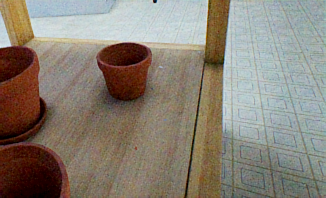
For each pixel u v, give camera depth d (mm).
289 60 922
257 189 556
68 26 1634
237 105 779
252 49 1026
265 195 543
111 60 544
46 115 512
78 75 621
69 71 646
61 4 1804
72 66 665
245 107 766
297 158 600
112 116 474
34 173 323
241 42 1087
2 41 1619
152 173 359
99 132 446
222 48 543
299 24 1127
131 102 499
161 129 426
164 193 331
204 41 1151
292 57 934
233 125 717
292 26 1123
